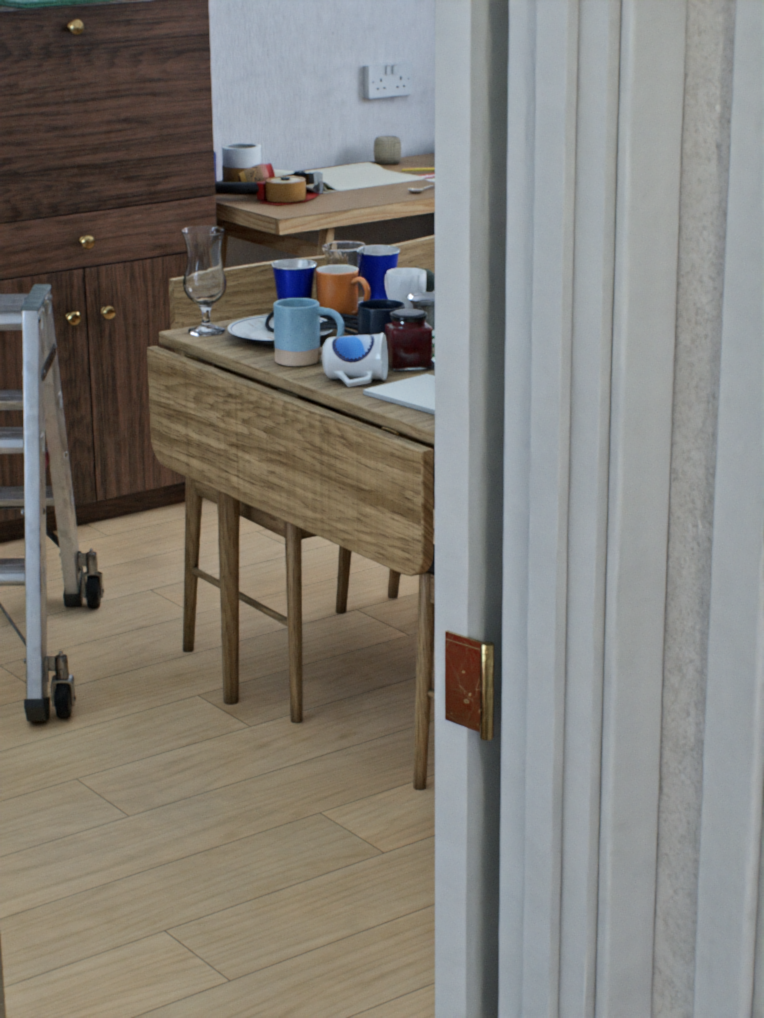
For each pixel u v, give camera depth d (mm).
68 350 5148
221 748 4106
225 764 4039
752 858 1560
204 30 5152
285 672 4455
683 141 1491
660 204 1491
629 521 1551
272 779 3977
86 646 4598
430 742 4124
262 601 4843
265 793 3922
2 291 5005
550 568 1585
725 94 1451
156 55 5091
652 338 1519
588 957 1663
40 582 4175
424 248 4662
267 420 3788
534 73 1511
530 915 1690
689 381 1532
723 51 1445
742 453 1482
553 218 1507
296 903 3536
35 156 4970
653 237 1495
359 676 4432
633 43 1441
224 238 5701
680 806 1630
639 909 1663
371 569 5034
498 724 1763
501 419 1682
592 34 1456
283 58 5774
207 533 5286
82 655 4551
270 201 5391
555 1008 1699
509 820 1707
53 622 4731
